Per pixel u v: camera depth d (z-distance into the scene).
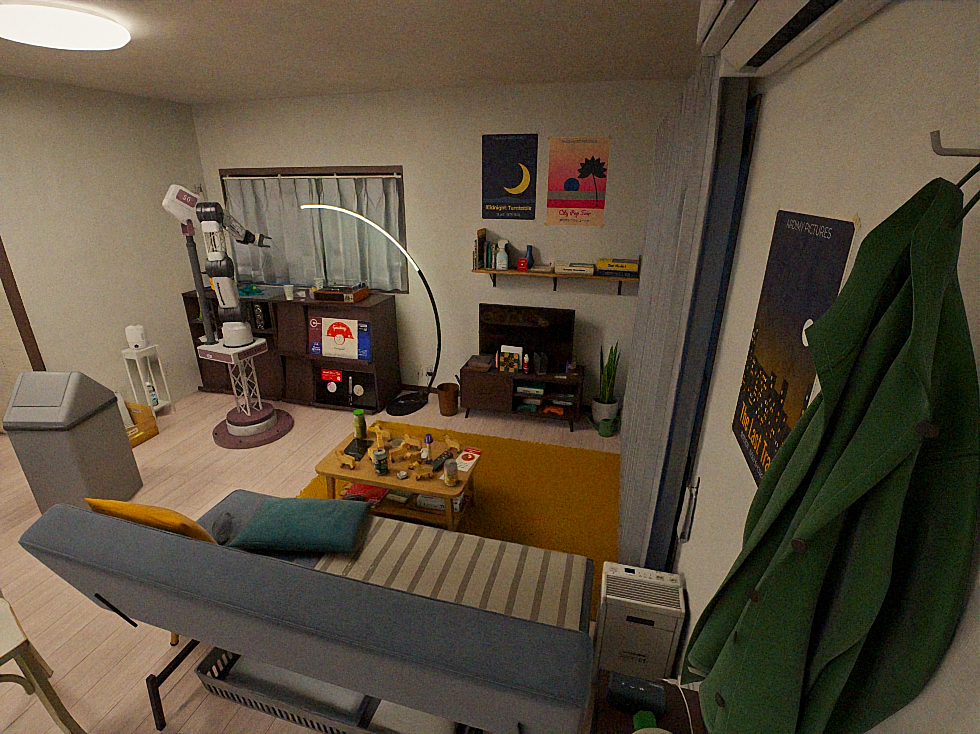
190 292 3.940
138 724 1.561
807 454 0.490
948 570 0.415
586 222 3.318
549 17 1.842
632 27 1.945
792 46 0.871
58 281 2.991
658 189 2.485
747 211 1.332
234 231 3.331
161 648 1.835
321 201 3.781
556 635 1.028
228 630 1.266
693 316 1.570
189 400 3.986
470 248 3.609
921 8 0.574
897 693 0.477
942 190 0.382
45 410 2.281
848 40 0.776
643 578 1.627
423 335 3.983
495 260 3.477
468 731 1.550
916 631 0.447
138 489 2.778
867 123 0.695
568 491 2.801
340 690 1.660
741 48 0.988
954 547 0.410
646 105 2.970
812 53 0.911
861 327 0.443
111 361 3.390
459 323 3.855
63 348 3.062
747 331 1.226
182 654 1.616
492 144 3.299
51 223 2.914
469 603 1.600
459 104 3.263
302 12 1.778
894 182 0.613
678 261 1.445
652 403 1.768
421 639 1.043
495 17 1.847
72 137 2.972
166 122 3.607
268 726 1.573
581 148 3.158
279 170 3.787
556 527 2.504
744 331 1.254
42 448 2.317
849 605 0.463
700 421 1.653
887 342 0.426
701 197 1.361
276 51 2.307
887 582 0.443
